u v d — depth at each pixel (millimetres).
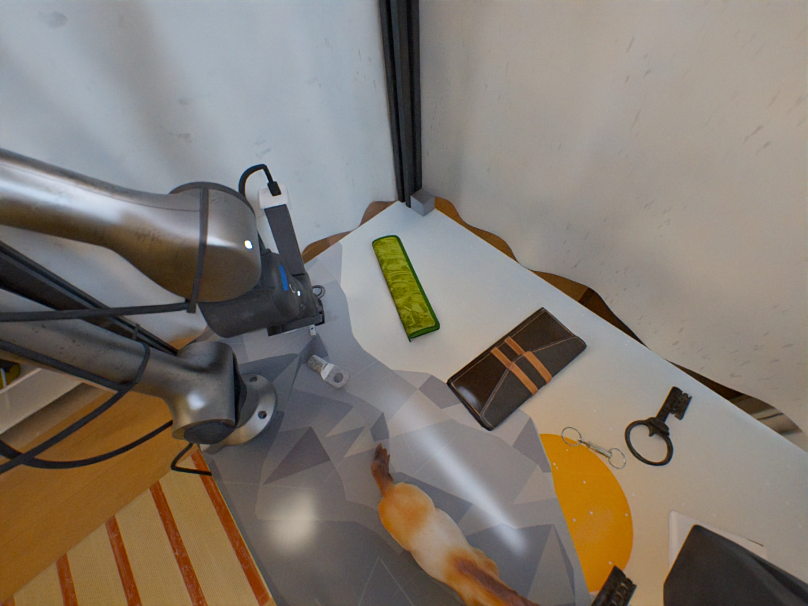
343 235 1781
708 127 332
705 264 392
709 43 293
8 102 307
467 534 405
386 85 549
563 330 522
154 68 350
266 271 282
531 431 463
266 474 457
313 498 437
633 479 424
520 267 617
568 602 366
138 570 1096
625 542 390
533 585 376
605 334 533
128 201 200
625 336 529
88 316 217
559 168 447
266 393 503
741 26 276
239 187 326
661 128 356
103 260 417
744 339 408
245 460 469
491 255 637
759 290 358
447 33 480
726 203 347
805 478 412
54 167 183
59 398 1452
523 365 489
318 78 468
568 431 459
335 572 394
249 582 1058
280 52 421
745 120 309
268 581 394
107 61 331
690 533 257
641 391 481
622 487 420
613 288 536
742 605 195
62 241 380
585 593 369
